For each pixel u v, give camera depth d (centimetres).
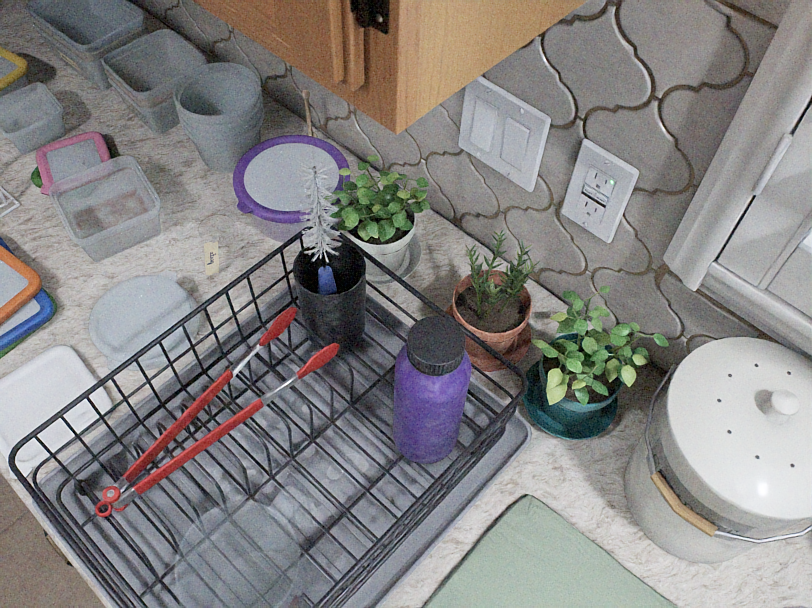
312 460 80.8
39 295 90.5
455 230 101.7
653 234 76.6
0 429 81.4
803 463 61.1
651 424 73.1
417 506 65.5
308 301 78.0
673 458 65.9
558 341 78.5
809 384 65.8
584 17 66.3
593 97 71.0
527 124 79.0
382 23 39.8
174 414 83.4
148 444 80.8
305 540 75.4
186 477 78.8
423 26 41.2
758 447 61.8
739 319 75.6
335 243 73.4
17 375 85.2
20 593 157.1
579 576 74.1
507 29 48.7
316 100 107.6
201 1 52.8
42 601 156.3
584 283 89.9
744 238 64.5
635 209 76.2
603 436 84.5
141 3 129.0
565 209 83.1
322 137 111.6
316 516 77.2
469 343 86.7
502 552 75.1
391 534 64.0
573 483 81.0
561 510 79.2
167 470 68.0
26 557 161.6
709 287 72.5
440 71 45.5
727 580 75.3
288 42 44.3
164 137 110.6
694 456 62.6
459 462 68.1
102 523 75.5
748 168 59.7
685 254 71.3
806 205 58.0
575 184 79.4
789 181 57.8
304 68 48.7
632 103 68.1
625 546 77.1
